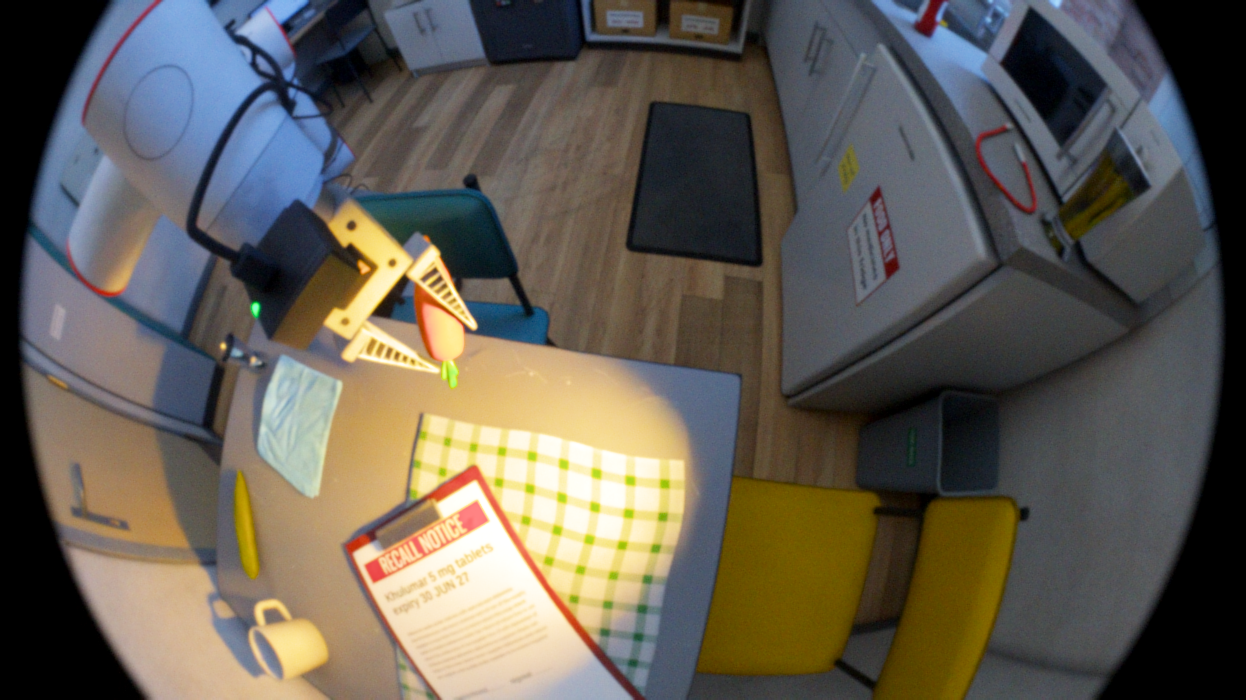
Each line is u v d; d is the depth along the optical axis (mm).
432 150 1582
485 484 350
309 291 99
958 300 390
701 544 326
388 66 2072
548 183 1438
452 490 348
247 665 163
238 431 373
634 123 1557
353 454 366
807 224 976
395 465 362
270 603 237
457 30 1581
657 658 280
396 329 425
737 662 456
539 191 1424
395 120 1734
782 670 438
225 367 1204
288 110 113
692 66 1746
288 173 112
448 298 274
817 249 891
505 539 327
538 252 1315
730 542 544
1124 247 142
